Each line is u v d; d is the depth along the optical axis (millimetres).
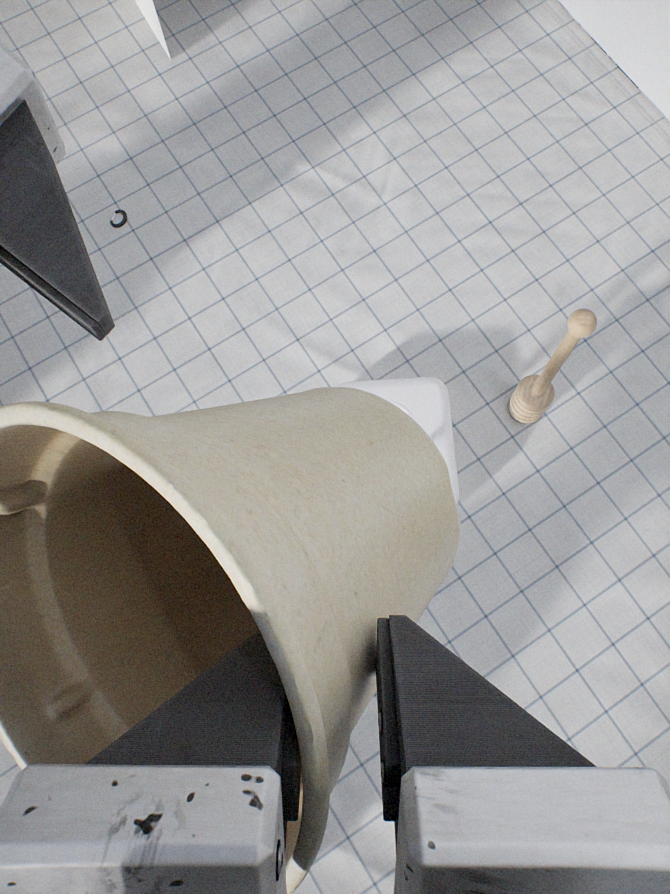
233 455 116
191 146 457
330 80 470
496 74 470
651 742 354
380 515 133
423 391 391
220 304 425
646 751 353
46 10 489
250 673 105
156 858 73
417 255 433
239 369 413
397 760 95
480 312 422
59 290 144
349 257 433
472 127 458
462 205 442
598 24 466
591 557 380
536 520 386
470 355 414
